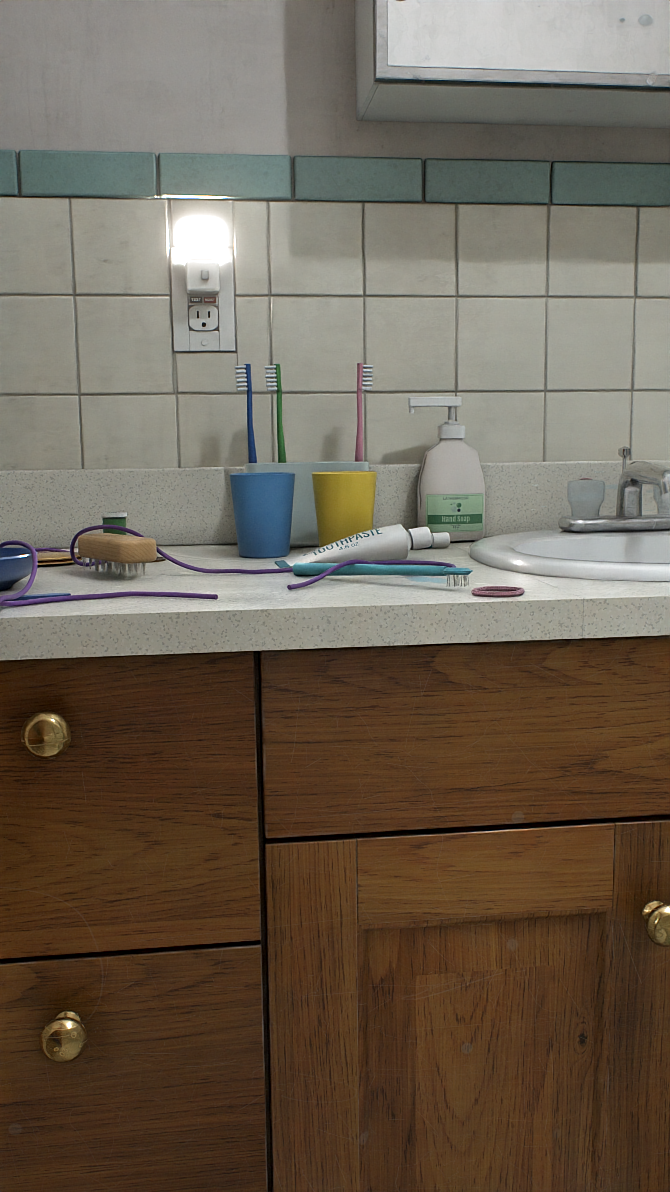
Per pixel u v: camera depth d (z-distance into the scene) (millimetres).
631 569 841
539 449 1245
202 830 763
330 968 792
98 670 736
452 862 792
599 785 797
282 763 763
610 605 755
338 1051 803
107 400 1173
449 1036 814
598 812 801
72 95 1124
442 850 789
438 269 1198
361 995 800
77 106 1127
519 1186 842
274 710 756
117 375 1171
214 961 779
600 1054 836
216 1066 792
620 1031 831
